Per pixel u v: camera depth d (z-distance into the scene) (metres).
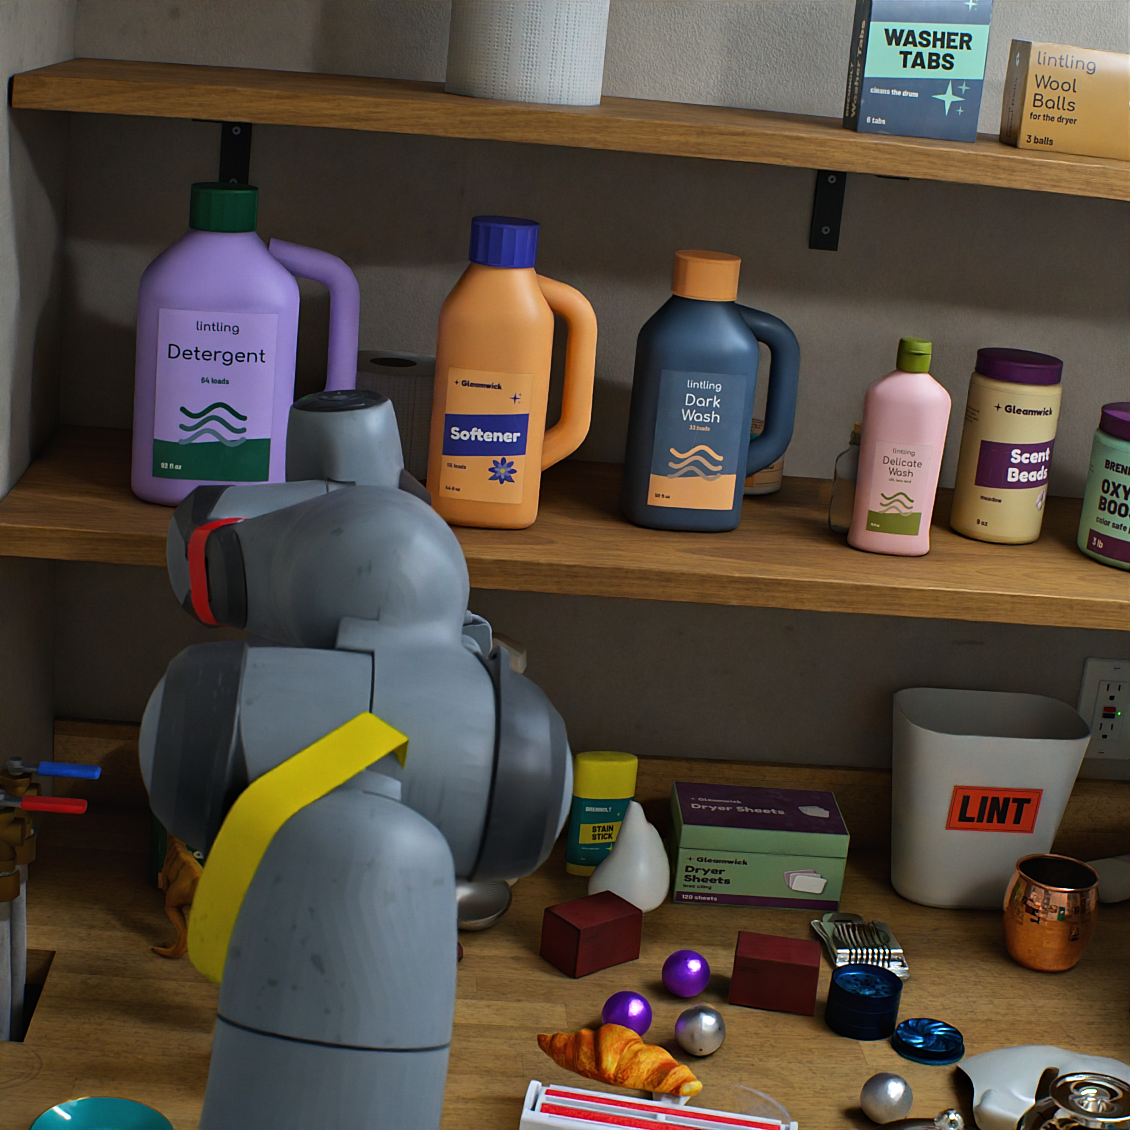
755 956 1.731
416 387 1.804
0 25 1.495
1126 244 1.942
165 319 1.625
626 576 1.630
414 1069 0.879
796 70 1.874
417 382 1.803
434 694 0.982
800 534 1.774
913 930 1.917
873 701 2.065
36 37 1.641
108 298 1.896
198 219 1.640
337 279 1.681
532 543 1.668
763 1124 1.434
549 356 1.674
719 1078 1.621
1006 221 1.928
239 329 1.634
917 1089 1.627
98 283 1.891
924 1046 1.679
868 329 1.951
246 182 1.866
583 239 1.909
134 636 1.995
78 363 1.912
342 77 1.799
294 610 1.032
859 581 1.647
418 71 1.853
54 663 1.998
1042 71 1.695
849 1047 1.688
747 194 1.906
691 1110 1.467
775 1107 1.584
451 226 1.897
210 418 1.652
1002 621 1.662
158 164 1.863
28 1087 1.503
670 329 1.700
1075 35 1.879
